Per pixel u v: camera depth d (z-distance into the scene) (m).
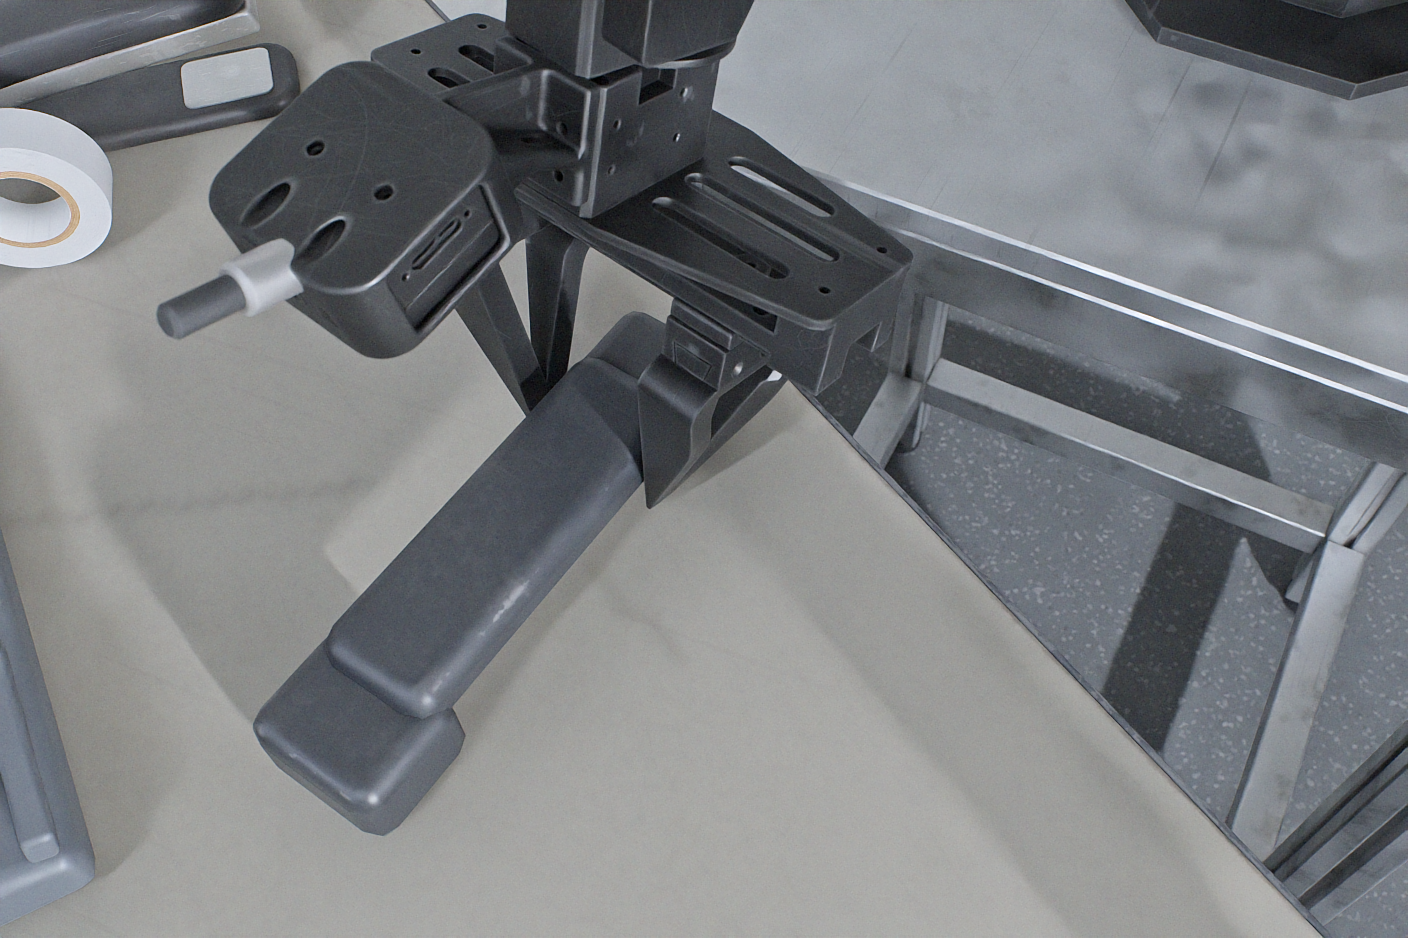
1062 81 0.602
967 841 0.372
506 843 0.376
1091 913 0.360
